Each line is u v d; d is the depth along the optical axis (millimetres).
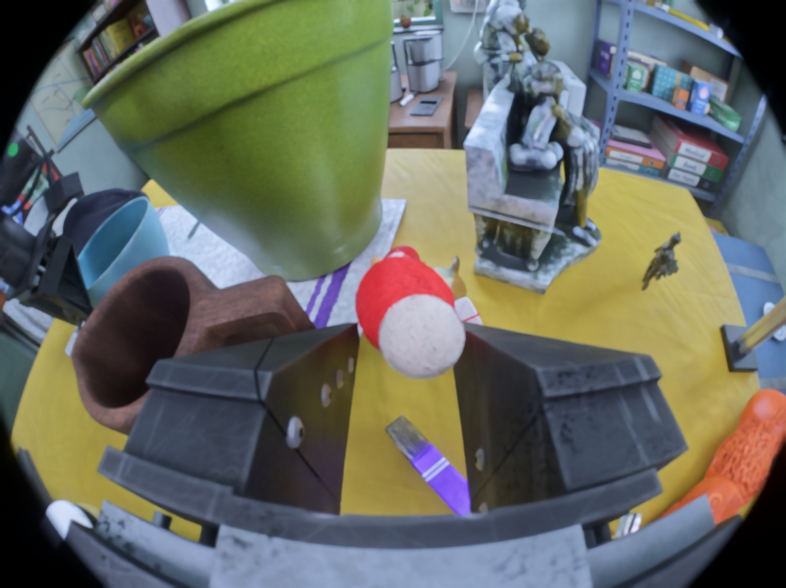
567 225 323
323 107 175
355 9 135
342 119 194
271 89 144
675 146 851
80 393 97
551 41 929
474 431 81
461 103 1322
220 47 107
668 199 356
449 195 408
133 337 157
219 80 122
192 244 439
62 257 183
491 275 315
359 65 171
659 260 245
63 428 267
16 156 97
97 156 1380
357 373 283
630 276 294
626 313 270
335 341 88
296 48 130
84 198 396
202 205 208
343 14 132
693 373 214
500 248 309
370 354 292
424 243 363
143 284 152
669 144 898
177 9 846
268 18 108
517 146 241
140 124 127
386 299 94
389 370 280
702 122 679
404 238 372
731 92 650
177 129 138
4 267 115
